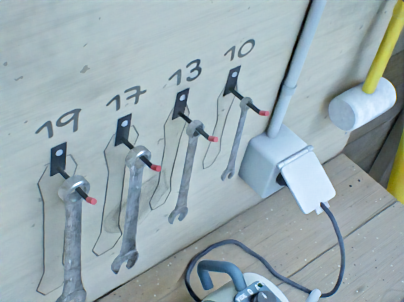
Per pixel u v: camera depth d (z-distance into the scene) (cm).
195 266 104.7
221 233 109.9
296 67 88.5
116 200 83.0
